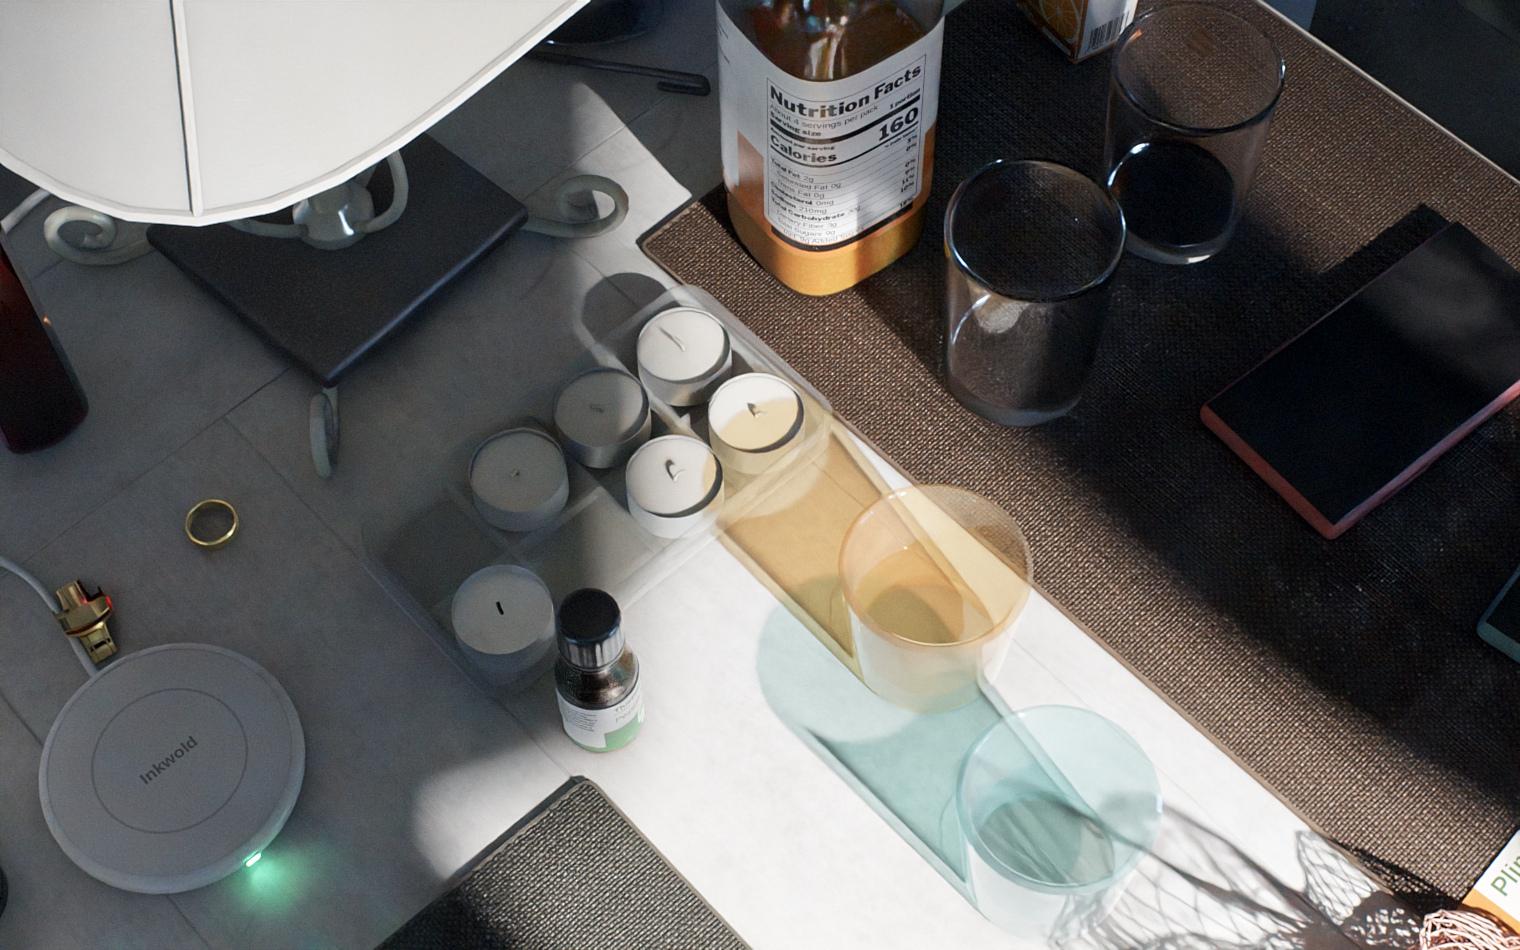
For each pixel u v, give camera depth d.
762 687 0.867
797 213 0.912
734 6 0.902
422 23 0.710
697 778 0.848
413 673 0.874
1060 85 1.022
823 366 0.942
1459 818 0.830
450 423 0.934
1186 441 0.920
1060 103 1.015
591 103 1.024
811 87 0.850
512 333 0.957
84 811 0.833
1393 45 2.038
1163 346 0.944
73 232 0.991
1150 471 0.913
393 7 0.704
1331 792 0.837
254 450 0.930
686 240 0.979
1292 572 0.887
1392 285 0.945
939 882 0.824
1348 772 0.841
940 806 0.840
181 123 0.689
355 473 0.922
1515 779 0.838
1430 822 0.830
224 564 0.901
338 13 0.695
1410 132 1.003
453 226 0.960
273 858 0.834
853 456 0.922
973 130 1.008
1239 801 0.838
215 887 0.828
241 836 0.827
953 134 1.007
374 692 0.870
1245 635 0.872
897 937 0.813
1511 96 2.004
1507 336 0.930
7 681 0.875
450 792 0.847
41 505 0.917
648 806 0.842
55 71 0.695
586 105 1.023
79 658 0.874
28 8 0.695
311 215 0.950
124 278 0.977
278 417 0.937
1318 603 0.879
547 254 0.979
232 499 0.917
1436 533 0.894
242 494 0.918
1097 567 0.889
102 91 0.691
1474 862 0.821
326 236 0.950
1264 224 0.978
